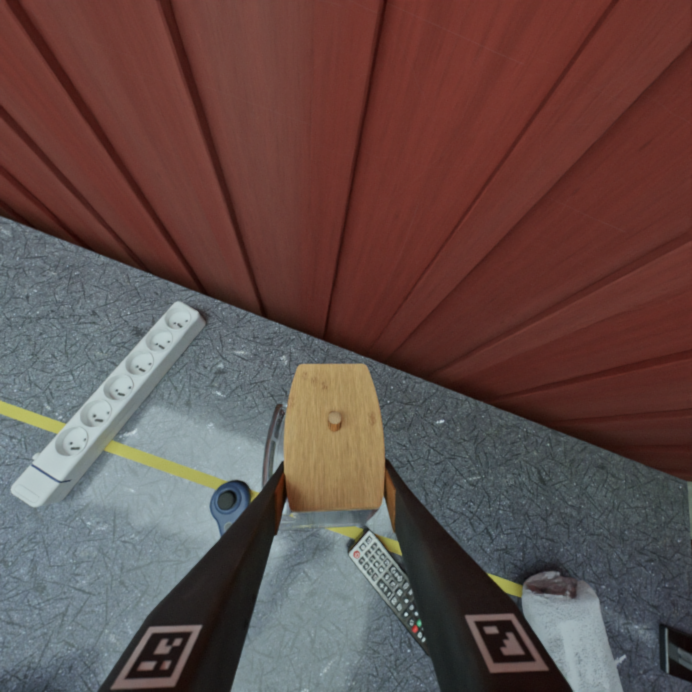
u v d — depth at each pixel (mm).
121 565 423
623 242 273
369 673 421
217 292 757
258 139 310
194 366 523
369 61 206
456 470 526
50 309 522
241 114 291
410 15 189
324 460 164
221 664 74
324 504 150
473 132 235
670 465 738
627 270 288
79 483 447
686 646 475
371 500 153
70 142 422
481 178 265
